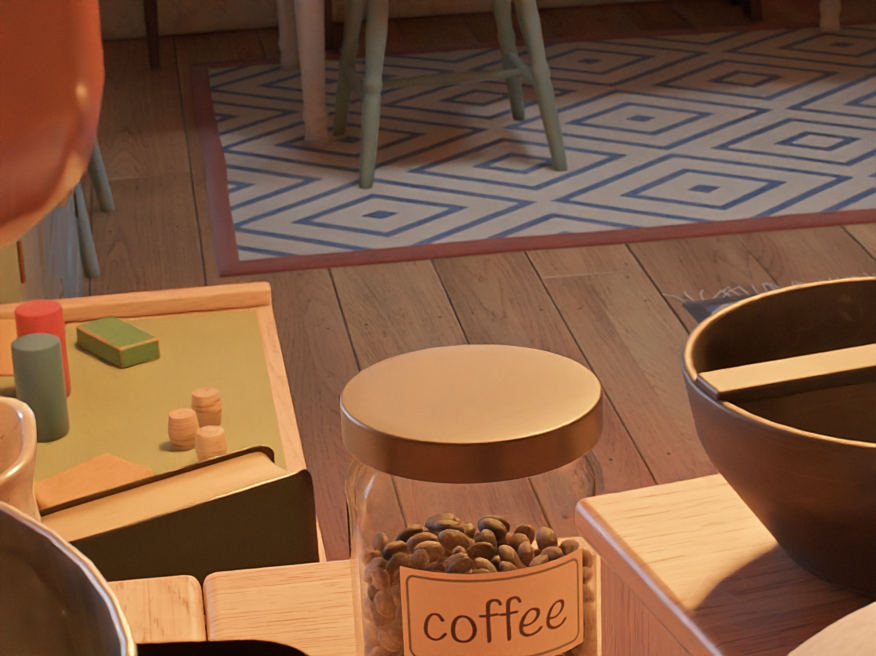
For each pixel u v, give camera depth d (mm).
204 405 1736
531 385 622
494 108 4762
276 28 5615
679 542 508
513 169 4323
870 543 451
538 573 603
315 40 4448
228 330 1952
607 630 538
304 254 3883
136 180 4379
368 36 4193
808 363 472
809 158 4324
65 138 245
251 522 1077
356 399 617
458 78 4402
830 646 353
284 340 3502
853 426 524
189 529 1057
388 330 3526
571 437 598
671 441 3072
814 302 525
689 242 3881
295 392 3295
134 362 1877
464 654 608
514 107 4640
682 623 476
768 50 5175
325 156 4465
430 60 5194
